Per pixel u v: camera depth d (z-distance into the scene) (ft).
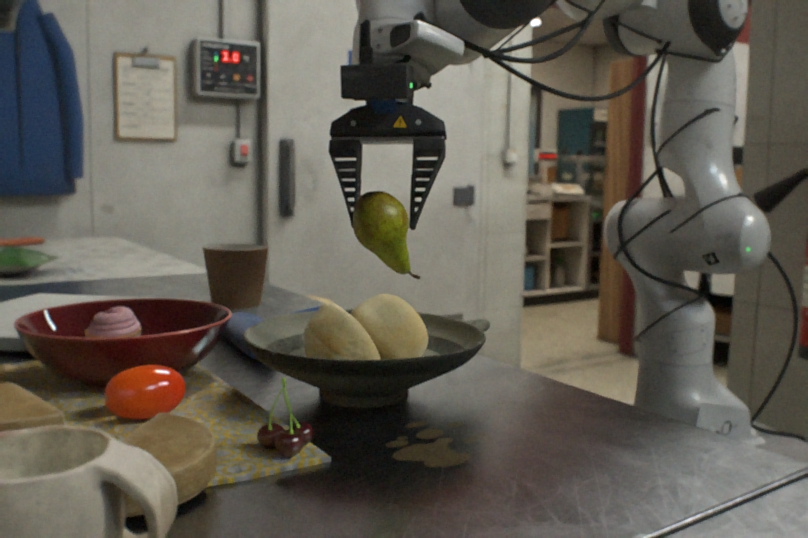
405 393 2.552
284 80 10.100
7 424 1.922
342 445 2.116
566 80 31.598
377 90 2.348
